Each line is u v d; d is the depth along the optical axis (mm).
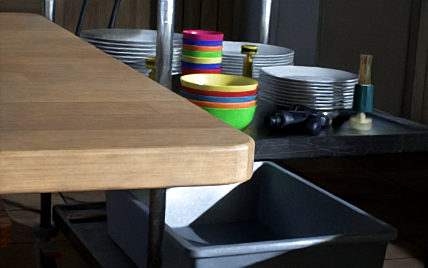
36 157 444
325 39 4019
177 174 471
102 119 528
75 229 1927
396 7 4098
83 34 1841
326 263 1569
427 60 4018
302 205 1895
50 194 2071
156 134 496
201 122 535
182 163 471
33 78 659
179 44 1823
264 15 2182
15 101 568
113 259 1785
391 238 1593
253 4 4711
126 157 460
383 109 4192
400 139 1530
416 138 1543
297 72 1810
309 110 1614
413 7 4116
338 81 1663
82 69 715
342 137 1485
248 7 4778
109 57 792
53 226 2092
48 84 637
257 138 1429
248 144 489
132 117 539
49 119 520
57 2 4256
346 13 4024
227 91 1430
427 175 3514
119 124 517
